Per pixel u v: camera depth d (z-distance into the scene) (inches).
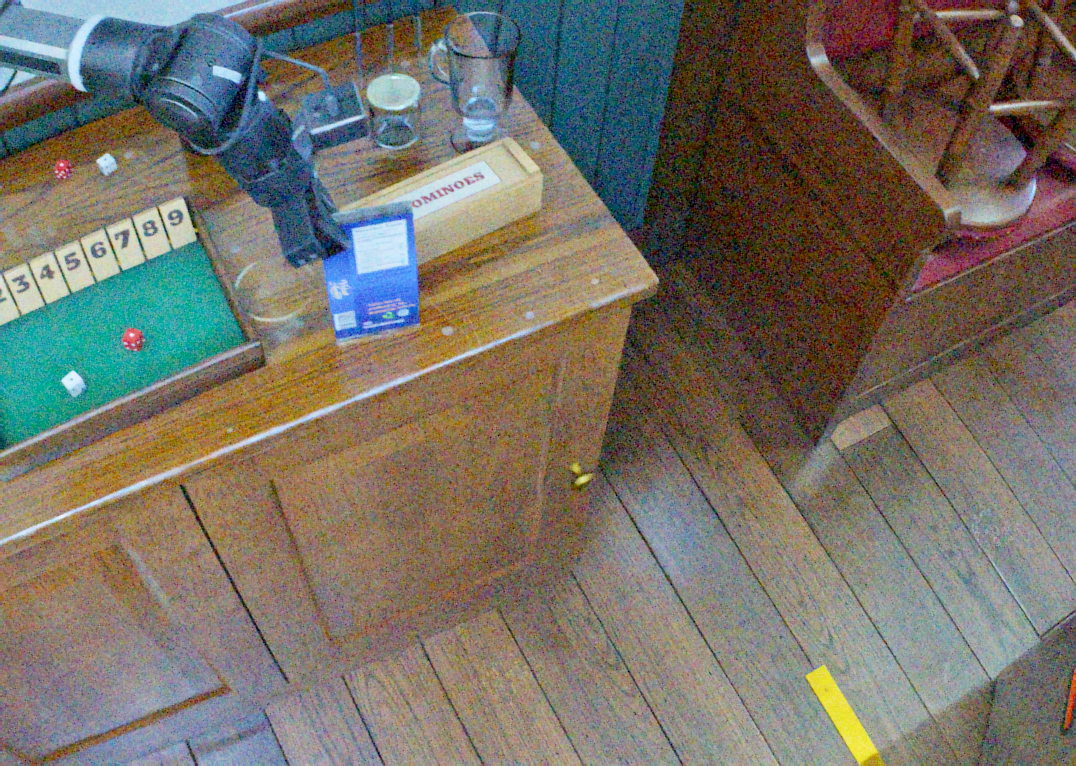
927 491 72.22
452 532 52.91
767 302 72.65
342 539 47.74
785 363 73.48
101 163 42.85
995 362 78.60
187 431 36.75
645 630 66.21
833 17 61.56
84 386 36.97
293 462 40.30
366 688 63.44
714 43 63.96
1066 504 71.92
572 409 48.02
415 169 43.83
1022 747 53.92
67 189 42.85
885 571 68.80
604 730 62.60
